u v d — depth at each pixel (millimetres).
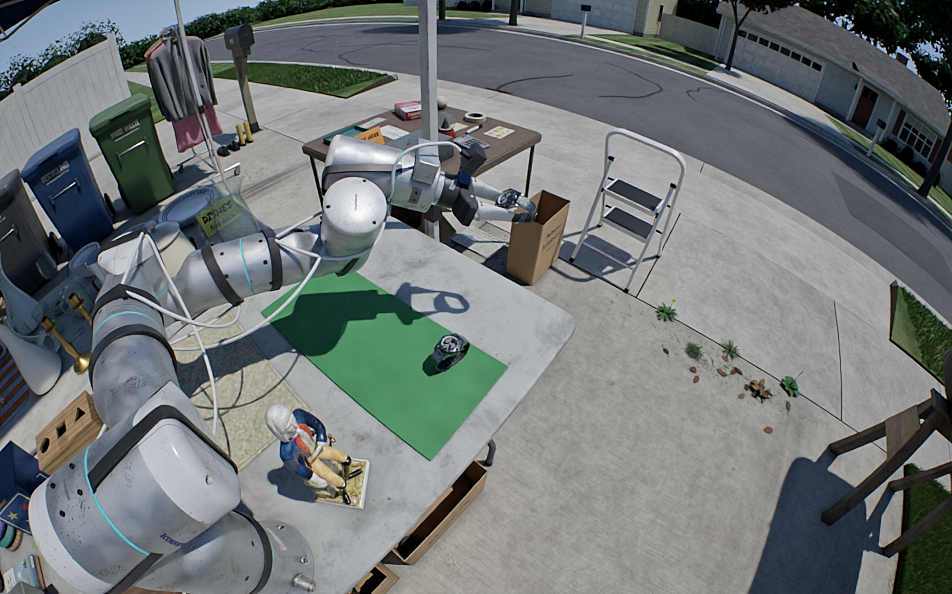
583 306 1881
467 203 611
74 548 130
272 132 3670
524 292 907
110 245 397
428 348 779
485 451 1342
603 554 1046
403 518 536
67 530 133
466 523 1145
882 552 719
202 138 2624
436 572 1018
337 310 847
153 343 313
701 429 1370
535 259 1844
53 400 577
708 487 1182
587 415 1447
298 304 857
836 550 835
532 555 1061
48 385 583
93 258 646
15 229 1464
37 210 2940
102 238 2307
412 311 851
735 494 1141
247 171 2980
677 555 1008
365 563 478
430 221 1061
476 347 783
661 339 1728
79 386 625
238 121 4112
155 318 359
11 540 266
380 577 976
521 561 1047
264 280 561
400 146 1363
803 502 1046
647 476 1245
